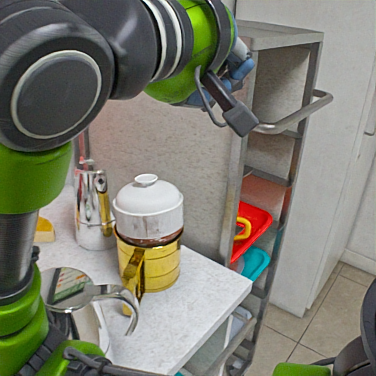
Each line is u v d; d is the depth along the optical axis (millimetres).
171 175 804
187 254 792
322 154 1415
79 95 175
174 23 217
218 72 358
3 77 141
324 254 1575
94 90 182
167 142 775
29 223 237
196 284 714
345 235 1911
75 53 159
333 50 1241
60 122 178
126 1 191
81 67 165
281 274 1757
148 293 683
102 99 194
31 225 242
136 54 190
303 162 1477
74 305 423
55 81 159
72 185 1052
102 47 170
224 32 244
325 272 1736
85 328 439
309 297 1708
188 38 226
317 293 1776
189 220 823
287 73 896
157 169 824
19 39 139
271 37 607
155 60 208
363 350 243
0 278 254
